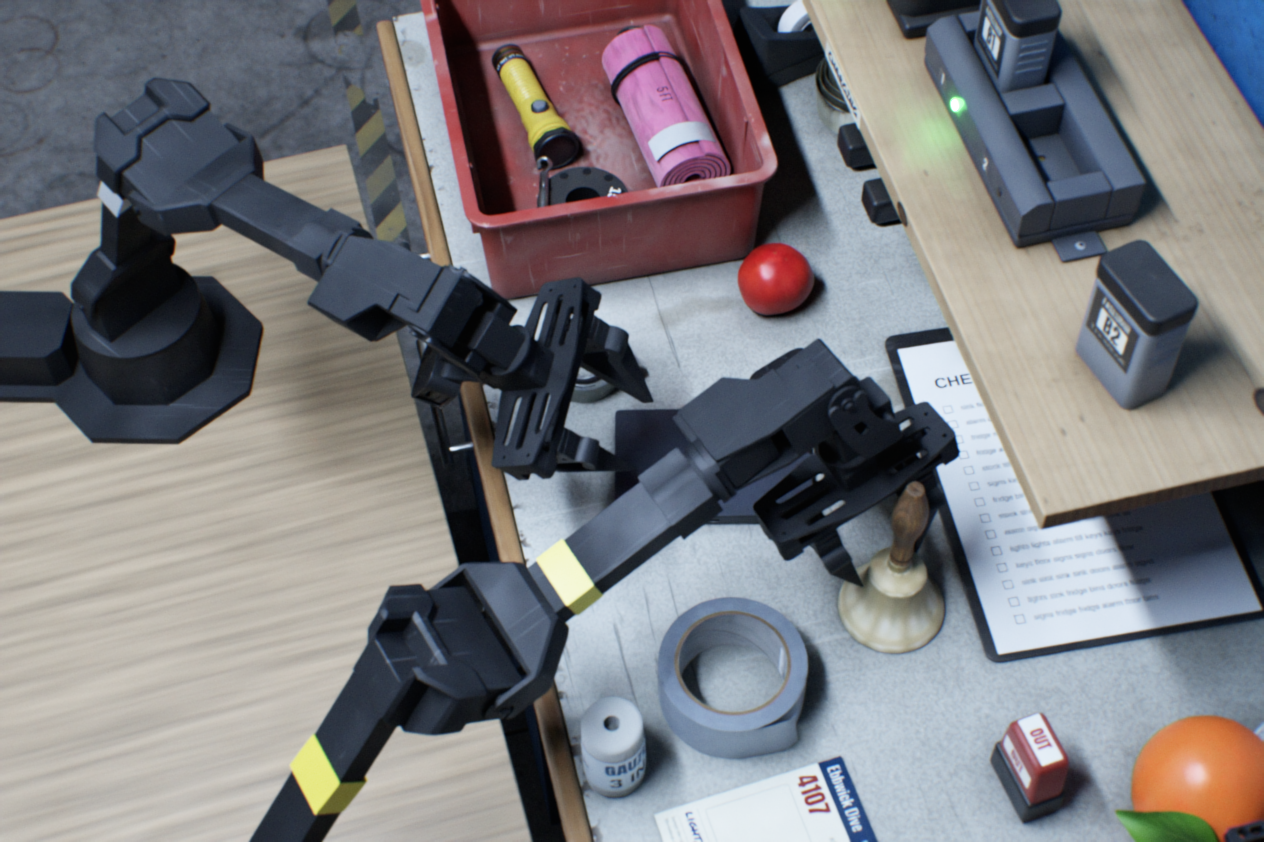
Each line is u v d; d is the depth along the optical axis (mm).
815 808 1268
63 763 1506
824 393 1151
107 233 1545
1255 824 1119
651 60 1643
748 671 1336
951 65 1298
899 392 1486
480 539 2501
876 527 1408
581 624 1362
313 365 1752
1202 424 1153
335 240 1253
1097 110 1260
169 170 1363
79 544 1635
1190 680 1324
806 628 1356
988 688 1323
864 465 1236
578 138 1661
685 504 1161
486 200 1617
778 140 1660
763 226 1598
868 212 1323
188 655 1565
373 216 2864
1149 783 1201
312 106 3015
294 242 1275
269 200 1322
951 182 1282
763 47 1655
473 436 1472
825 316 1535
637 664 1341
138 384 1688
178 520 1648
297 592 1600
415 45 1746
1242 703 1312
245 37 3119
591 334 1302
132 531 1642
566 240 1497
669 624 1360
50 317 1724
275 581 1607
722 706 1319
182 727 1524
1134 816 1185
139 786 1492
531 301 1551
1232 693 1317
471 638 1166
